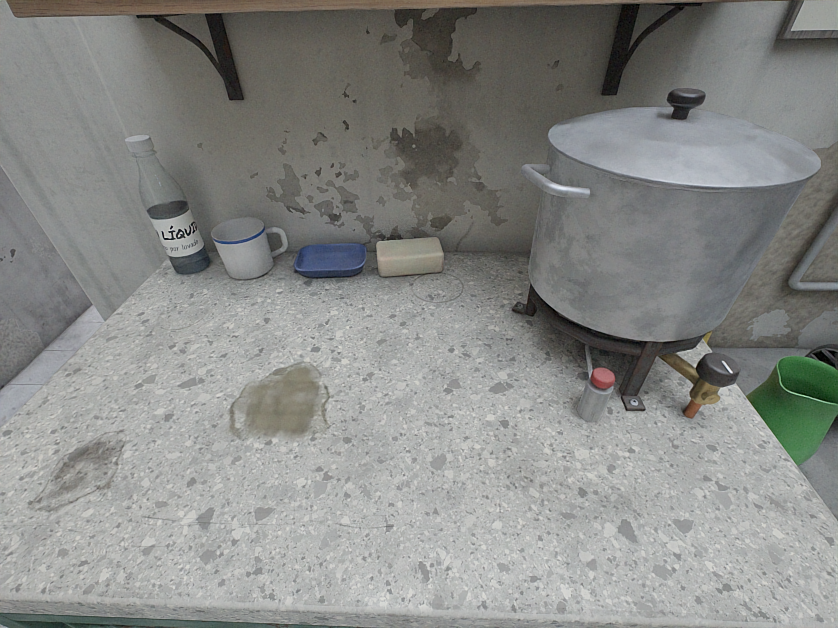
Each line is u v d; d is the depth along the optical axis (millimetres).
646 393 501
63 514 399
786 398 579
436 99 615
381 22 558
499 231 750
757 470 421
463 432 463
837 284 775
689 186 326
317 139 658
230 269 699
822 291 807
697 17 541
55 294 1900
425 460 437
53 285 1889
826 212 704
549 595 339
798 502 394
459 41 568
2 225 1665
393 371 538
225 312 643
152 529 386
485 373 532
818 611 327
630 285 398
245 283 705
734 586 341
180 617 361
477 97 611
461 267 731
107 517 396
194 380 532
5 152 691
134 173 706
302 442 457
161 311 648
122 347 584
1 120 658
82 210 754
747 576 347
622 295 408
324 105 626
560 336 585
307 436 463
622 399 491
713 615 326
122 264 828
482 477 420
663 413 478
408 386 517
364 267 737
